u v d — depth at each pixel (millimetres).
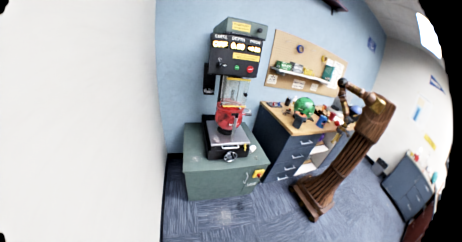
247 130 1387
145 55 761
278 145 1112
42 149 128
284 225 1023
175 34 934
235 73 699
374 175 1418
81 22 187
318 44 1113
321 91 1483
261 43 617
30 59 79
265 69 1236
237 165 968
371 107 495
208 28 949
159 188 1094
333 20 929
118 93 474
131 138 613
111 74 404
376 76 1507
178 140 1577
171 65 1081
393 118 1206
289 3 849
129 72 561
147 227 634
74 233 147
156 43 946
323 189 993
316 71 1296
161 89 1190
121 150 498
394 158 1121
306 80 1353
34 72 97
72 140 223
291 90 1426
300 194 1209
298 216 1090
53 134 162
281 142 1070
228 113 887
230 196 1255
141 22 591
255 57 659
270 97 1439
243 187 1179
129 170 556
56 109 171
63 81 184
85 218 207
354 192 1223
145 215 652
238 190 1200
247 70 687
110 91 410
